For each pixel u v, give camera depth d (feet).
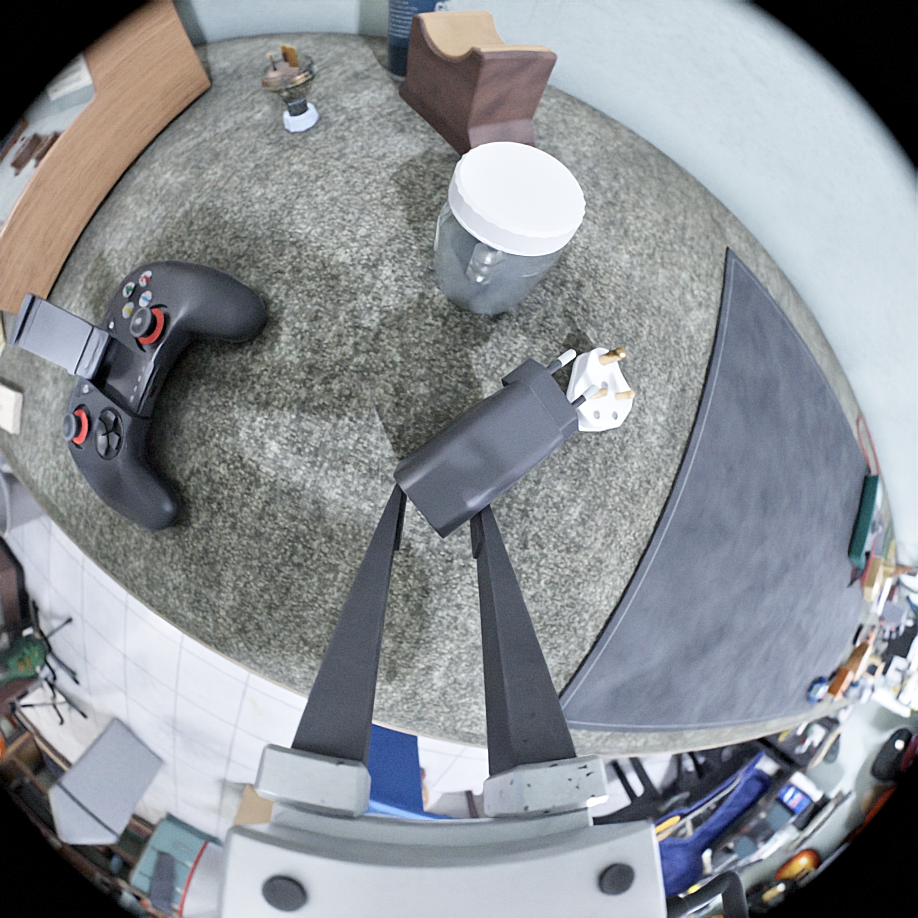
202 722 3.053
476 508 0.375
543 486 0.672
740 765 2.243
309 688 0.634
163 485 0.514
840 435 0.855
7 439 0.454
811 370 0.795
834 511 0.871
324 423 0.612
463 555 0.659
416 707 0.668
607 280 0.669
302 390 0.603
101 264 0.493
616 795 4.089
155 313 0.424
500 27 0.438
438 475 0.363
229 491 0.593
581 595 0.700
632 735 0.770
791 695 0.959
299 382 0.601
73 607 2.688
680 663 0.756
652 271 0.685
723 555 0.748
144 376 0.462
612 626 0.706
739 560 0.762
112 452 0.438
